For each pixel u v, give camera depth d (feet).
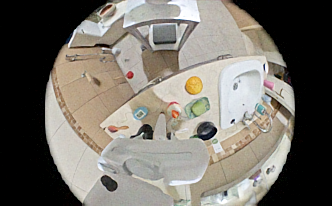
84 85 0.998
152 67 3.051
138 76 3.249
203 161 0.215
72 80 0.550
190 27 0.710
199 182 0.895
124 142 0.399
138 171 0.248
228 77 0.749
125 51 2.398
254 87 0.929
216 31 1.679
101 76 1.677
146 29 1.842
